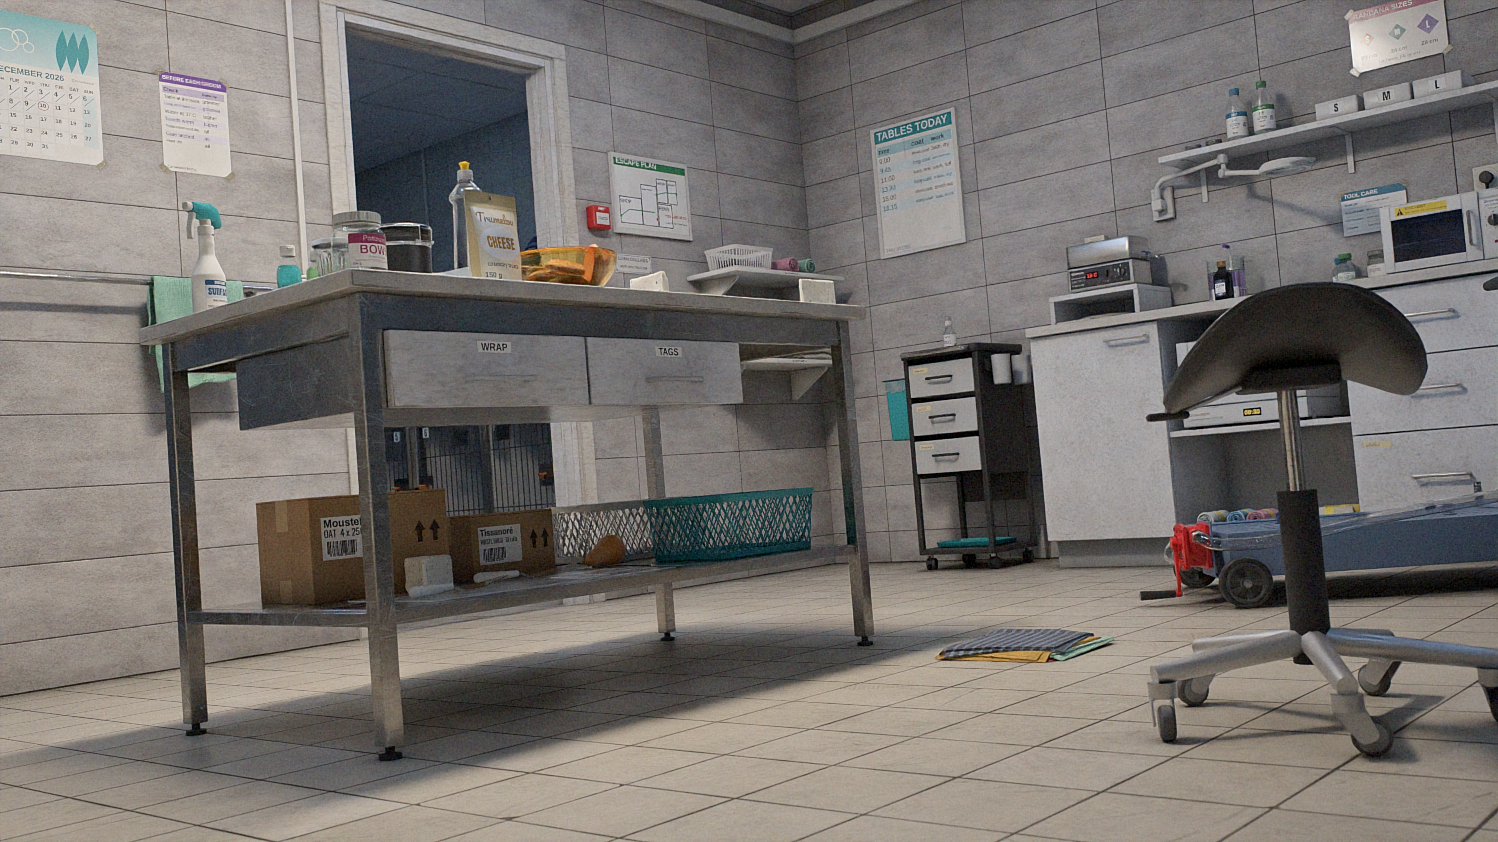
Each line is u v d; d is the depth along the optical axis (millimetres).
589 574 2740
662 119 5648
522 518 3018
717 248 5625
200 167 4112
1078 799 1620
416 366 2305
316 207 4397
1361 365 1886
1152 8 5201
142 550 3877
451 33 4857
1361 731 1710
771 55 6229
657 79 5648
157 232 3995
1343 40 4746
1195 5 5091
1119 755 1837
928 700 2389
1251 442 4964
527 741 2299
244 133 4232
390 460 7707
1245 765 1725
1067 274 5161
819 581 5275
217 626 4021
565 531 3309
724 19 5954
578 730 2366
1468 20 4487
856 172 6129
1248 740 1868
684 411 5585
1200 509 4831
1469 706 1979
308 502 2574
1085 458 4892
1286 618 3105
